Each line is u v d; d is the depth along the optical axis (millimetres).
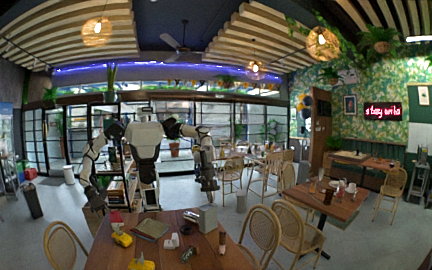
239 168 2515
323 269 850
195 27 2625
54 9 783
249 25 2078
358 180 2317
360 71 2496
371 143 2348
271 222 810
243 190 2364
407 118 1418
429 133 809
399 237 572
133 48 2740
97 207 683
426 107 853
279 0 1221
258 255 1287
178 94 3802
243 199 2186
